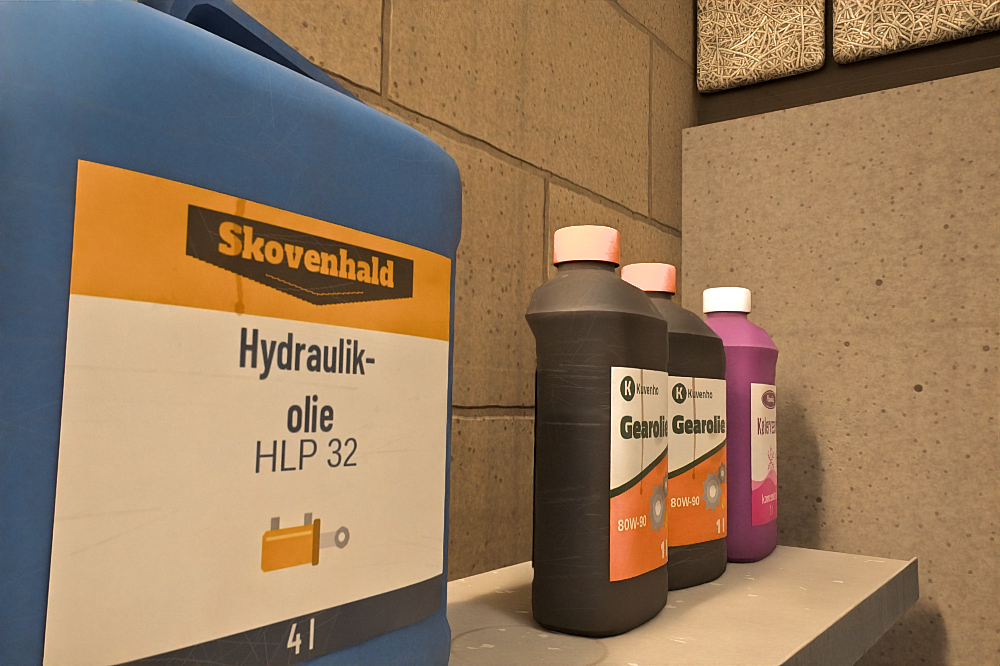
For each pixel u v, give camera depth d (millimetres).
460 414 590
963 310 758
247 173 251
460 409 590
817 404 826
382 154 302
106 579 212
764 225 872
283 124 262
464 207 601
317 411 271
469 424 598
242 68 251
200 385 234
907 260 789
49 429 205
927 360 772
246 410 247
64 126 210
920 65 837
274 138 259
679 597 539
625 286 455
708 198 911
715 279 898
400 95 549
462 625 459
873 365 799
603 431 443
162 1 275
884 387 791
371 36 528
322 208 277
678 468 561
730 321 680
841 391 814
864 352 804
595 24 774
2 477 199
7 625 198
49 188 208
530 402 664
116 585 214
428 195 326
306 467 267
